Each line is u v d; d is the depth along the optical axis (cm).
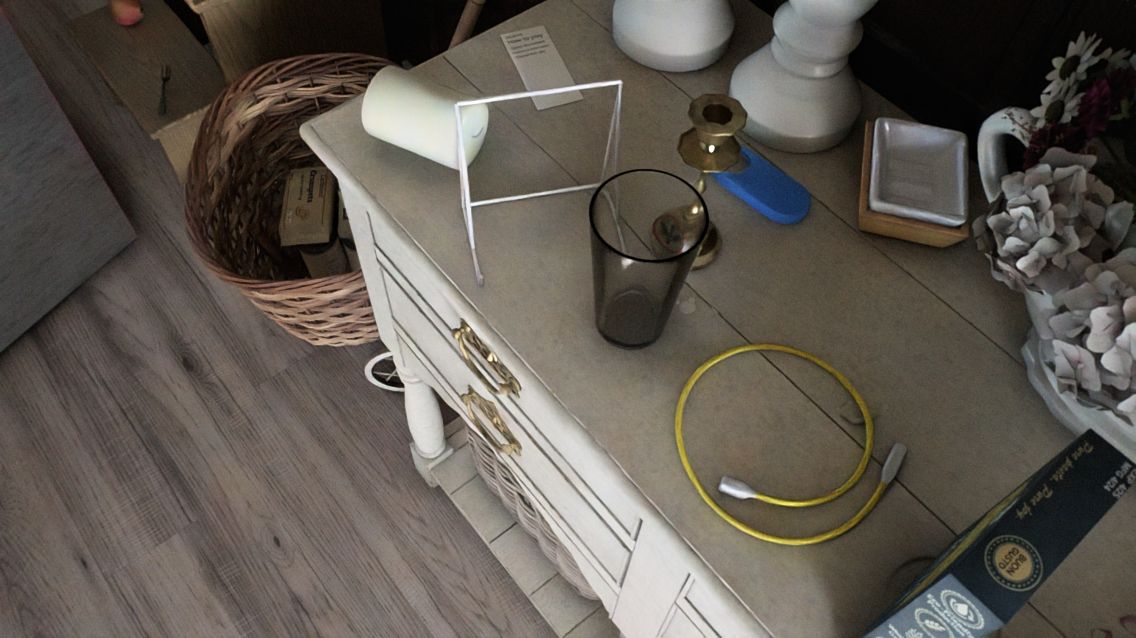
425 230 82.7
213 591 150.5
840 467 70.8
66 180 165.6
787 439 72.0
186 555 153.7
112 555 153.5
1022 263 57.2
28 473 161.2
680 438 71.2
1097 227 55.1
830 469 70.6
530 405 84.9
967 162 82.1
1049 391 73.7
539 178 86.4
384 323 117.3
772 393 74.2
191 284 184.2
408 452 165.0
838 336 77.4
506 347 76.4
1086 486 49.8
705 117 70.4
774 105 86.5
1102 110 58.7
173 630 147.0
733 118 68.5
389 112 82.9
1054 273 56.9
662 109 91.9
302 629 147.5
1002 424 73.1
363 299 142.9
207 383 171.9
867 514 68.7
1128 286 52.0
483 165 87.2
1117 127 83.4
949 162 84.0
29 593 149.7
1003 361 76.4
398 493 160.6
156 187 198.0
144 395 170.2
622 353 76.0
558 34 97.8
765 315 78.4
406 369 126.6
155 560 153.2
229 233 152.6
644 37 93.0
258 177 165.5
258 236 159.9
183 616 148.2
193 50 189.7
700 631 80.1
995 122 68.3
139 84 183.8
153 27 193.3
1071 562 67.0
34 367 172.9
